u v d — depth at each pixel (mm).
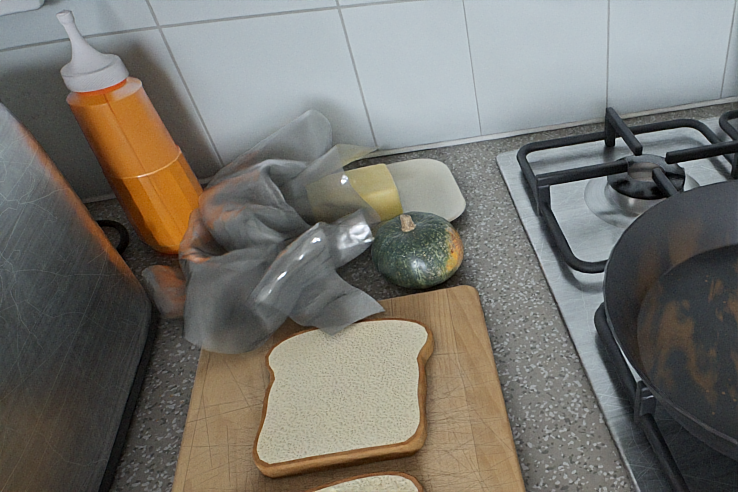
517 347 458
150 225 503
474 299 469
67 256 365
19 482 295
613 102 708
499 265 526
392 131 646
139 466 381
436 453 370
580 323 468
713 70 723
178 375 435
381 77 605
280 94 585
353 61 587
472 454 370
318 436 363
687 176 615
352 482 342
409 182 607
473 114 662
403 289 503
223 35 537
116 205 585
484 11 595
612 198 591
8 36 482
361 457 358
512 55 633
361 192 538
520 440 399
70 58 509
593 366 437
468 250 541
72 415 341
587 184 606
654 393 325
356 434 365
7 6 442
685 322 404
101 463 358
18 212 329
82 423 348
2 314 302
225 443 374
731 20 687
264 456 353
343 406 379
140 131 462
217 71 555
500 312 485
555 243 540
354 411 377
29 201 340
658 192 556
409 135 655
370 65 595
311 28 557
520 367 444
